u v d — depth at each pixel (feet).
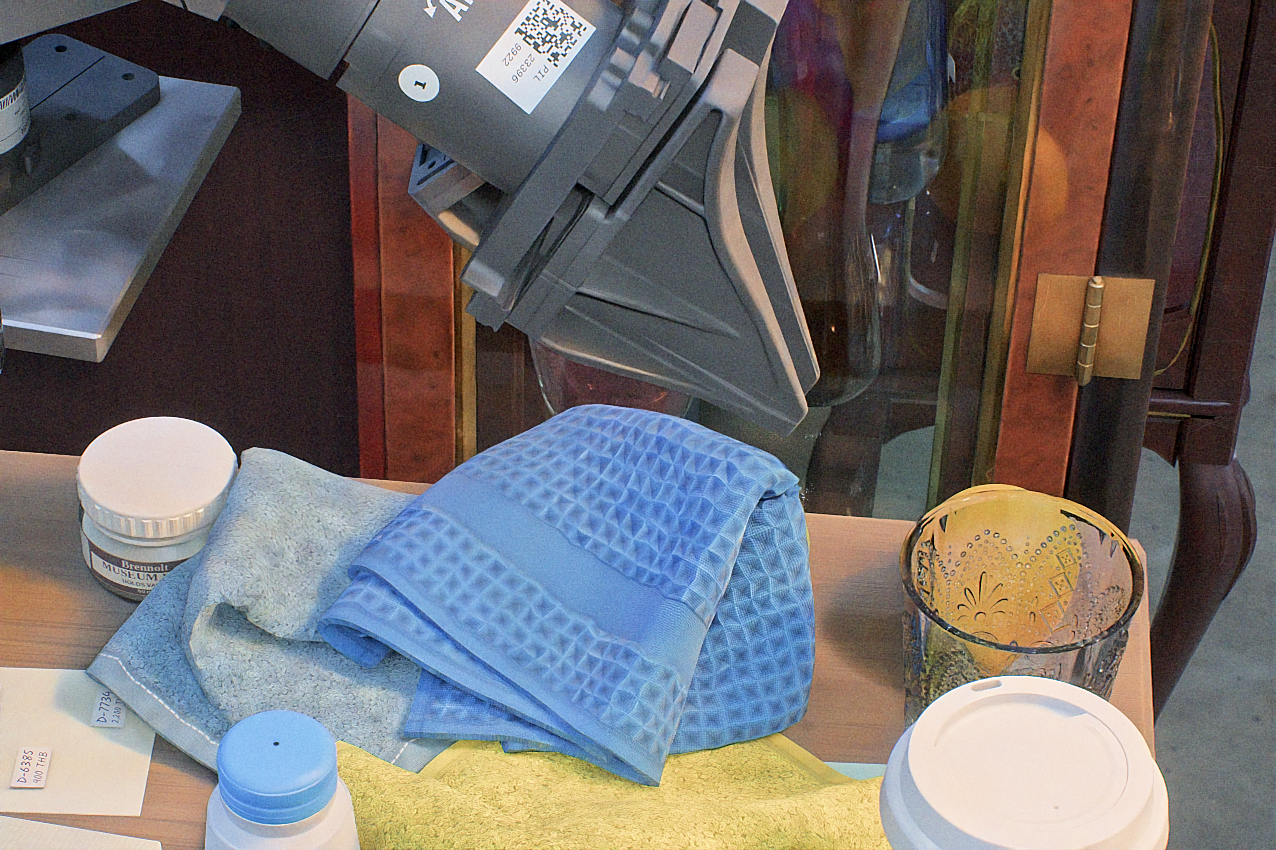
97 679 3.989
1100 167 4.196
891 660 4.123
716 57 2.817
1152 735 4.049
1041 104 4.145
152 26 6.781
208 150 4.873
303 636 3.983
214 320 7.255
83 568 4.216
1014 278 4.330
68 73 4.942
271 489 4.090
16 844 3.745
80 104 4.879
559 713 3.857
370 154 4.289
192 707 3.956
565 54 2.746
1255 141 6.196
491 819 3.538
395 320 4.454
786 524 3.944
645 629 3.876
